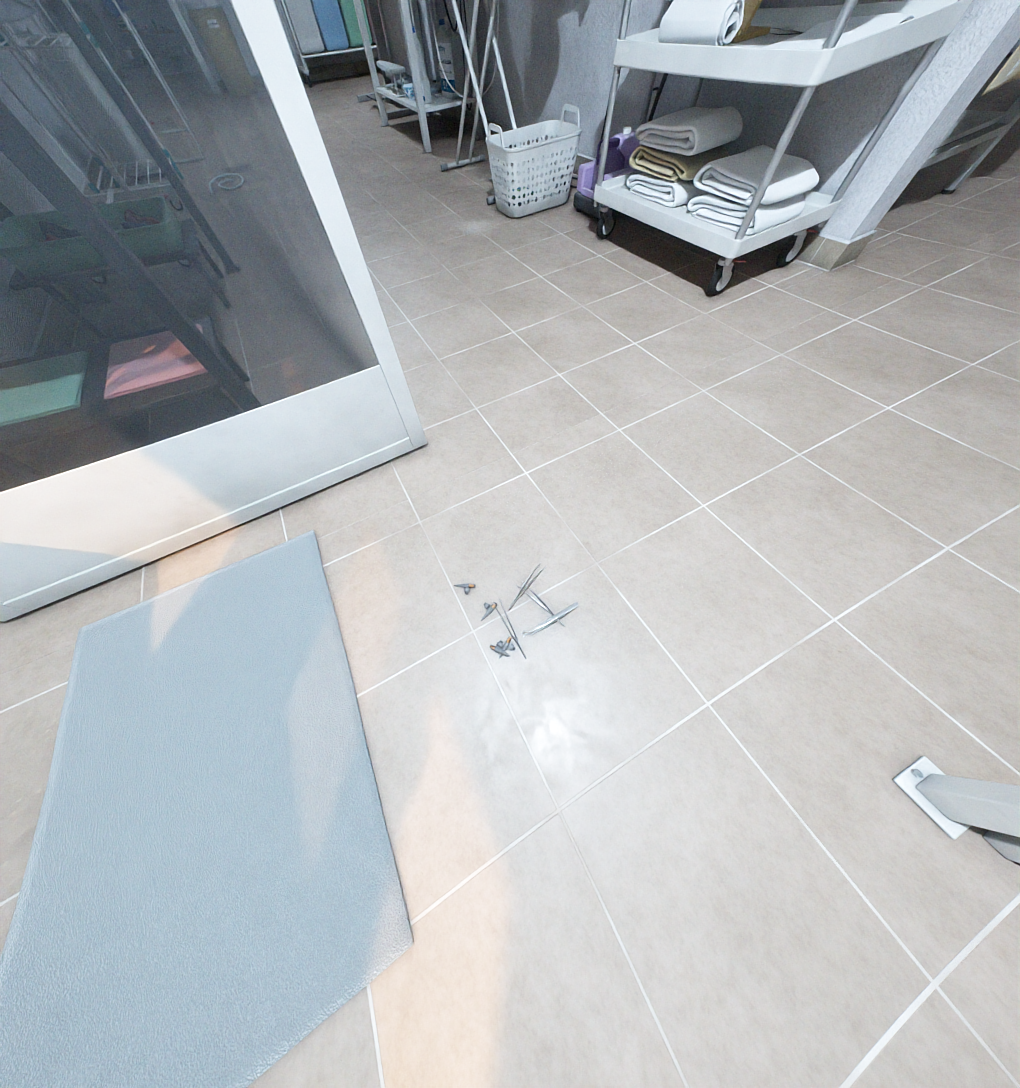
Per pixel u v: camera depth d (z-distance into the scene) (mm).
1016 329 1104
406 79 2984
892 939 479
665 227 1345
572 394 1101
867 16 1040
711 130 1269
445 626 723
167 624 761
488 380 1169
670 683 641
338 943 495
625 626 700
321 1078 449
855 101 1187
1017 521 775
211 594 792
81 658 734
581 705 630
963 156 1797
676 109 1611
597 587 748
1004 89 2204
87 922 531
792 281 1359
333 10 4082
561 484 908
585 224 1803
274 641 726
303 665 694
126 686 699
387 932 496
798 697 620
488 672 669
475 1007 464
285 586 791
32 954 520
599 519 841
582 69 1924
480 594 756
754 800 551
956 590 705
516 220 1896
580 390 1109
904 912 490
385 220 2016
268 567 820
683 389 1077
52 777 627
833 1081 431
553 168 1800
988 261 1309
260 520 906
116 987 498
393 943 491
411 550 828
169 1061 462
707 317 1277
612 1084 433
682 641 679
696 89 1470
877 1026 448
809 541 777
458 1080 440
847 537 777
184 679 698
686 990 462
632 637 688
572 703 632
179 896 536
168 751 634
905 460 877
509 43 2288
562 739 604
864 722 597
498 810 560
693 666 654
